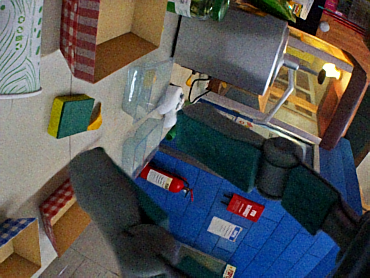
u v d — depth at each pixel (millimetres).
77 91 456
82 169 77
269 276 2681
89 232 2586
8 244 416
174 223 2861
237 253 2703
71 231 556
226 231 2616
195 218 2704
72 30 327
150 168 2463
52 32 342
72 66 352
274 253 2503
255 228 2457
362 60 2828
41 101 383
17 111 344
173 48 777
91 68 339
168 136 956
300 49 1012
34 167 424
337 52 1118
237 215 2473
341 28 2784
